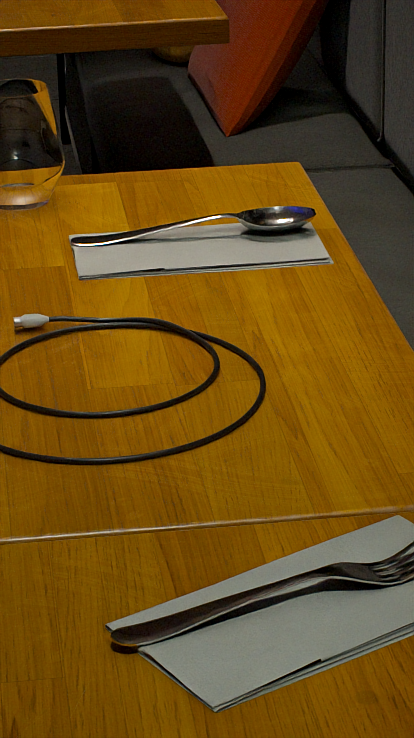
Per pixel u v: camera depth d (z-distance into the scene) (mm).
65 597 1047
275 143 2843
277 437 1230
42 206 1673
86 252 1549
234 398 1287
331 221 1619
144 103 3057
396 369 1327
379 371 1324
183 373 1328
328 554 1077
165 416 1263
